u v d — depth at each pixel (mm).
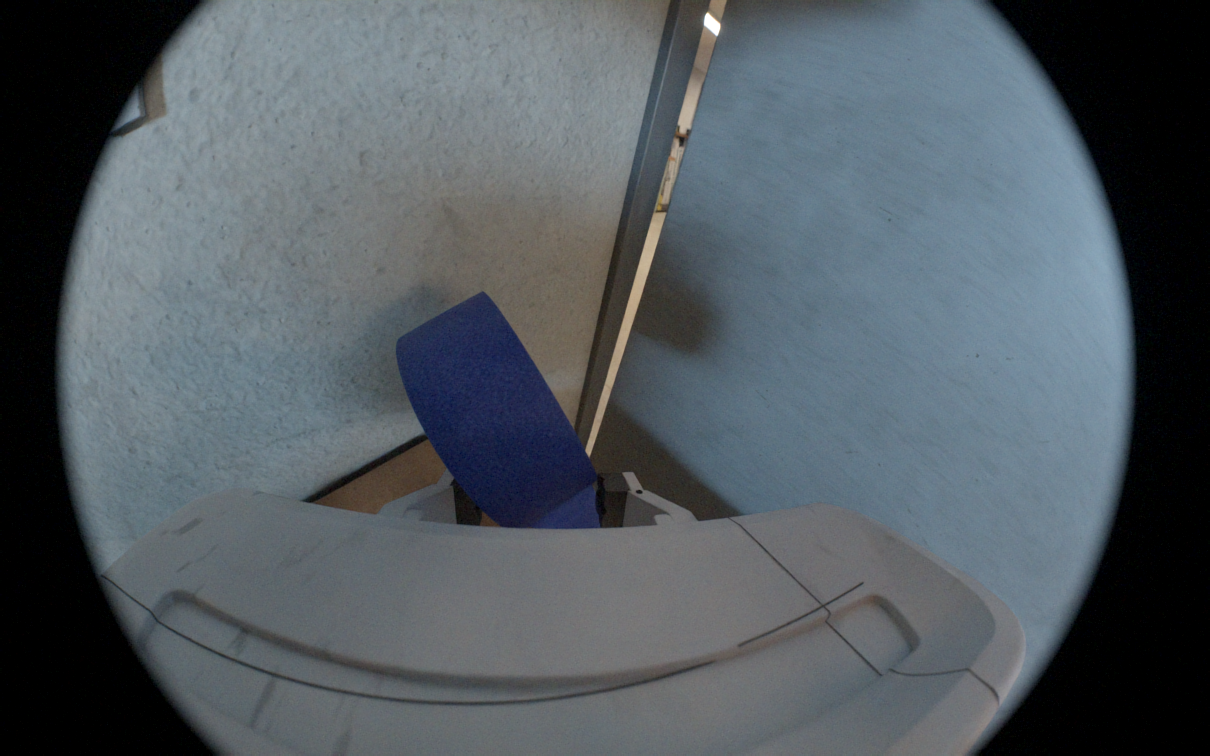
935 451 142
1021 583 87
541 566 55
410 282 150
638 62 149
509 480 84
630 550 62
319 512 55
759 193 172
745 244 196
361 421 175
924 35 59
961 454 127
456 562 52
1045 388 76
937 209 101
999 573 105
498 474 82
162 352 63
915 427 150
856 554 55
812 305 179
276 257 91
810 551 59
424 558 51
